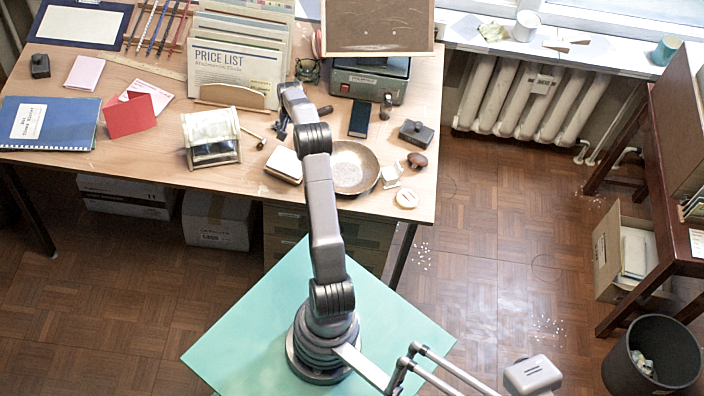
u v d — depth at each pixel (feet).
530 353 8.956
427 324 6.518
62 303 8.648
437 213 9.964
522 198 10.268
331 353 5.665
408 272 9.400
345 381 6.140
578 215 10.210
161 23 8.145
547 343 9.056
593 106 9.479
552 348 9.026
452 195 10.161
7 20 9.551
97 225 9.281
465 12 8.840
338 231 5.174
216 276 9.067
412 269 9.432
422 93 7.991
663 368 8.830
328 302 5.185
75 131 7.126
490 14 8.809
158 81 7.669
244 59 7.226
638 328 8.618
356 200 7.104
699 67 7.666
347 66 7.461
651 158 8.339
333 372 6.019
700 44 7.873
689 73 7.632
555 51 8.604
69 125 7.160
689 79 7.611
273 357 6.188
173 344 8.518
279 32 7.282
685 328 8.313
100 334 8.488
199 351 6.146
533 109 9.678
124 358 8.361
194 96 7.536
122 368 8.294
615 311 8.647
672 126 7.847
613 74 9.602
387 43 7.351
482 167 10.499
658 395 8.227
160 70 7.744
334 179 7.208
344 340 5.605
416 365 4.749
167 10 8.193
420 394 8.511
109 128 7.040
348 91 7.698
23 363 8.202
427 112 7.844
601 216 10.245
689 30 8.726
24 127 7.087
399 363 4.808
